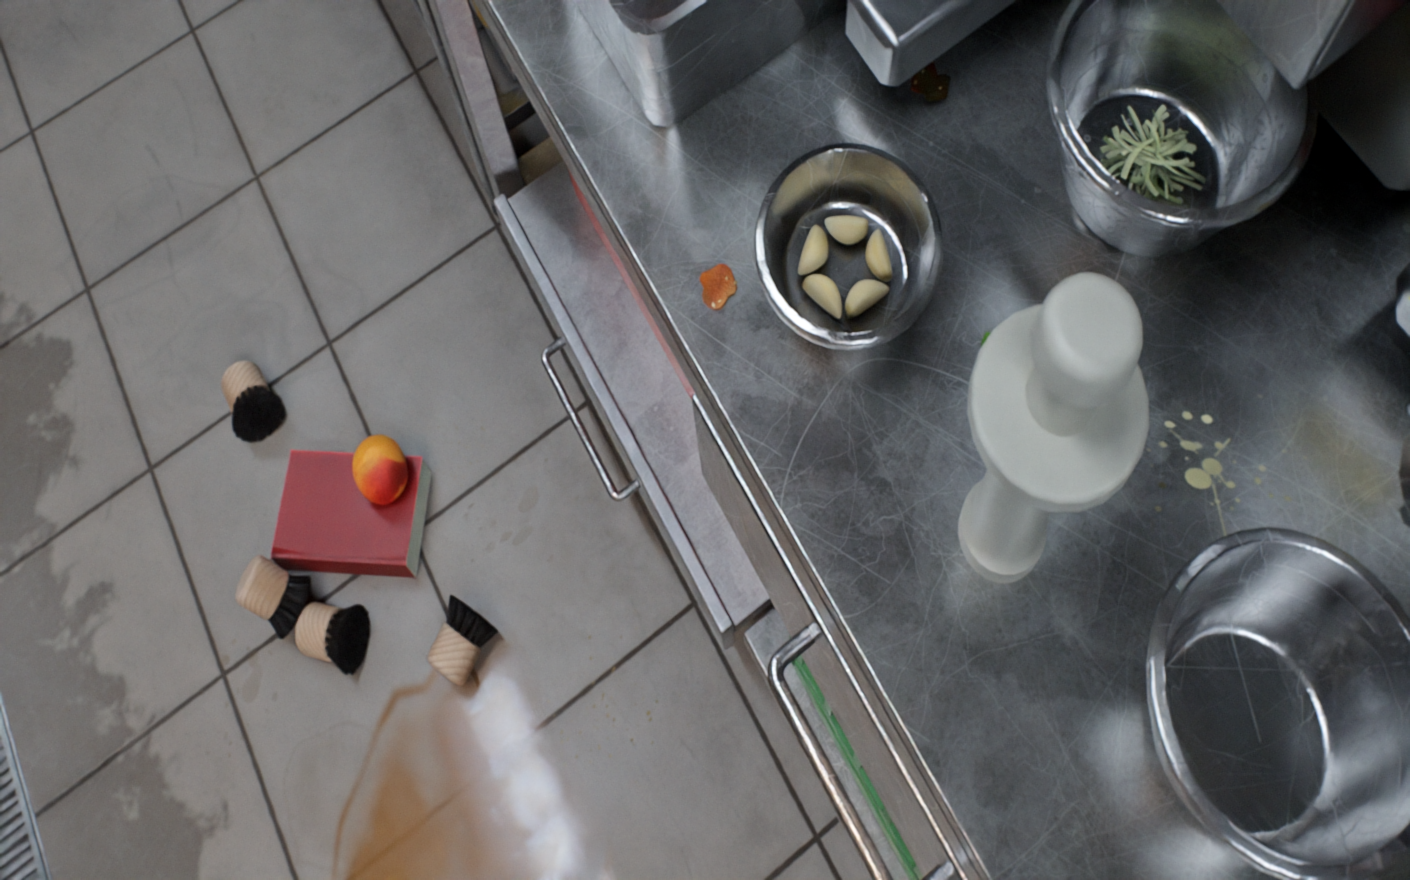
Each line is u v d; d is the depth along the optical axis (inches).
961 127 27.57
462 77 52.93
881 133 27.65
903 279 26.06
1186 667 22.68
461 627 56.89
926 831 24.70
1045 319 16.98
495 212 67.23
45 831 56.66
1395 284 25.43
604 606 58.89
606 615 58.72
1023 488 18.45
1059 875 21.60
